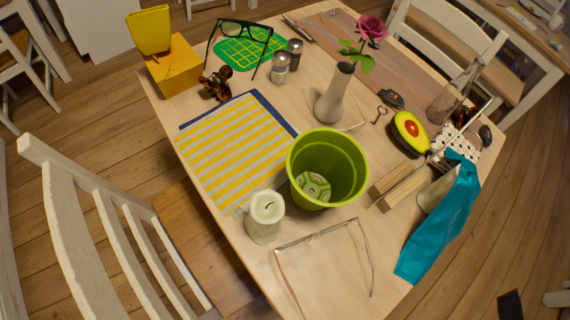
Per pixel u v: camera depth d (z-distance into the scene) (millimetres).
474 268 903
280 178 433
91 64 1693
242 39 656
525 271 836
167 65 501
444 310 808
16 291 767
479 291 830
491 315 746
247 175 433
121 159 1258
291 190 391
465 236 1007
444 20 680
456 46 1207
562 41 908
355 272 340
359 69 600
